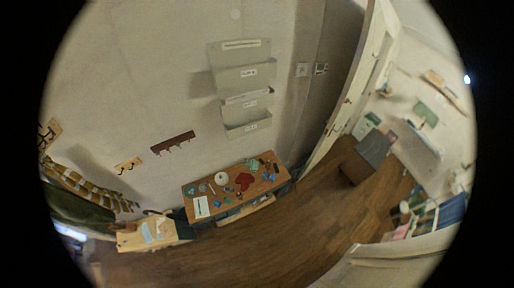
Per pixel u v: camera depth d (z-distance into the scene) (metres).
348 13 0.441
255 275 0.907
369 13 0.281
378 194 1.412
